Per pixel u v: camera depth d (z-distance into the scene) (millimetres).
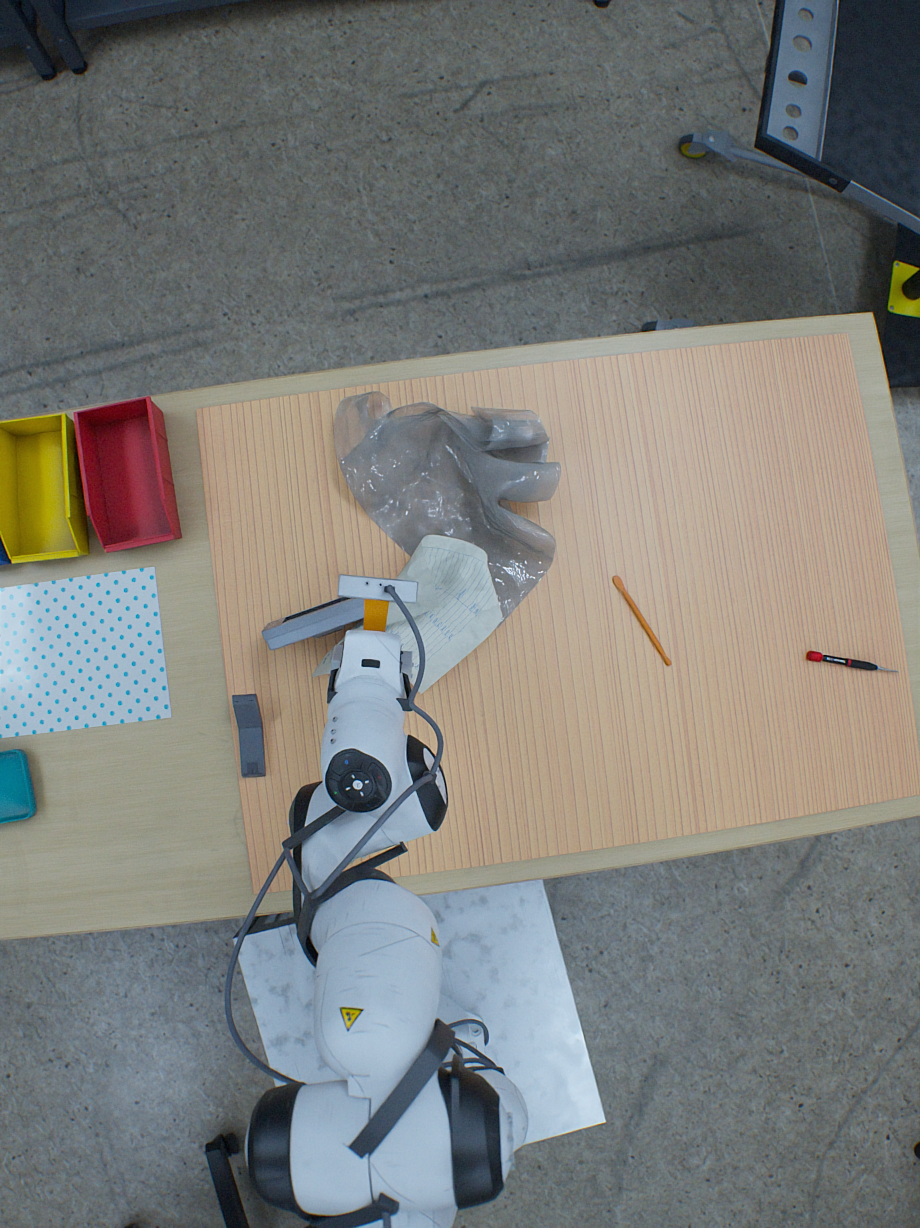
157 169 2134
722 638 1285
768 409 1308
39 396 2093
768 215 2120
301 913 857
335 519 1299
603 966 1995
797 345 1315
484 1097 698
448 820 1268
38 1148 1966
